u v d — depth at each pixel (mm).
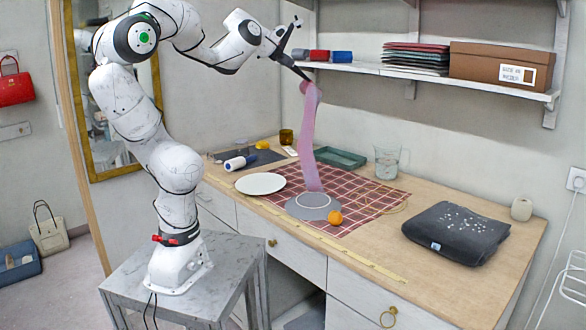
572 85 968
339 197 1338
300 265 1159
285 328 1621
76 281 2048
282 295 1739
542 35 999
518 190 1202
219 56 1029
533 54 857
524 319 1269
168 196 858
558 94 958
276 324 1720
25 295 1850
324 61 1536
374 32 1500
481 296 798
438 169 1444
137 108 745
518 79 913
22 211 2189
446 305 781
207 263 999
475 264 881
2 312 1682
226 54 1019
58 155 2315
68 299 1878
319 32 1733
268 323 1252
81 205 2529
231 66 1049
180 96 1629
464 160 1345
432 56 1111
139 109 749
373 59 1544
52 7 1113
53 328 1638
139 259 1018
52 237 2264
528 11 1010
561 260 1115
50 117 2208
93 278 2096
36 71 2052
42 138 2199
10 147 2040
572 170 1024
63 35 1180
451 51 1039
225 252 1069
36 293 1884
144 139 790
